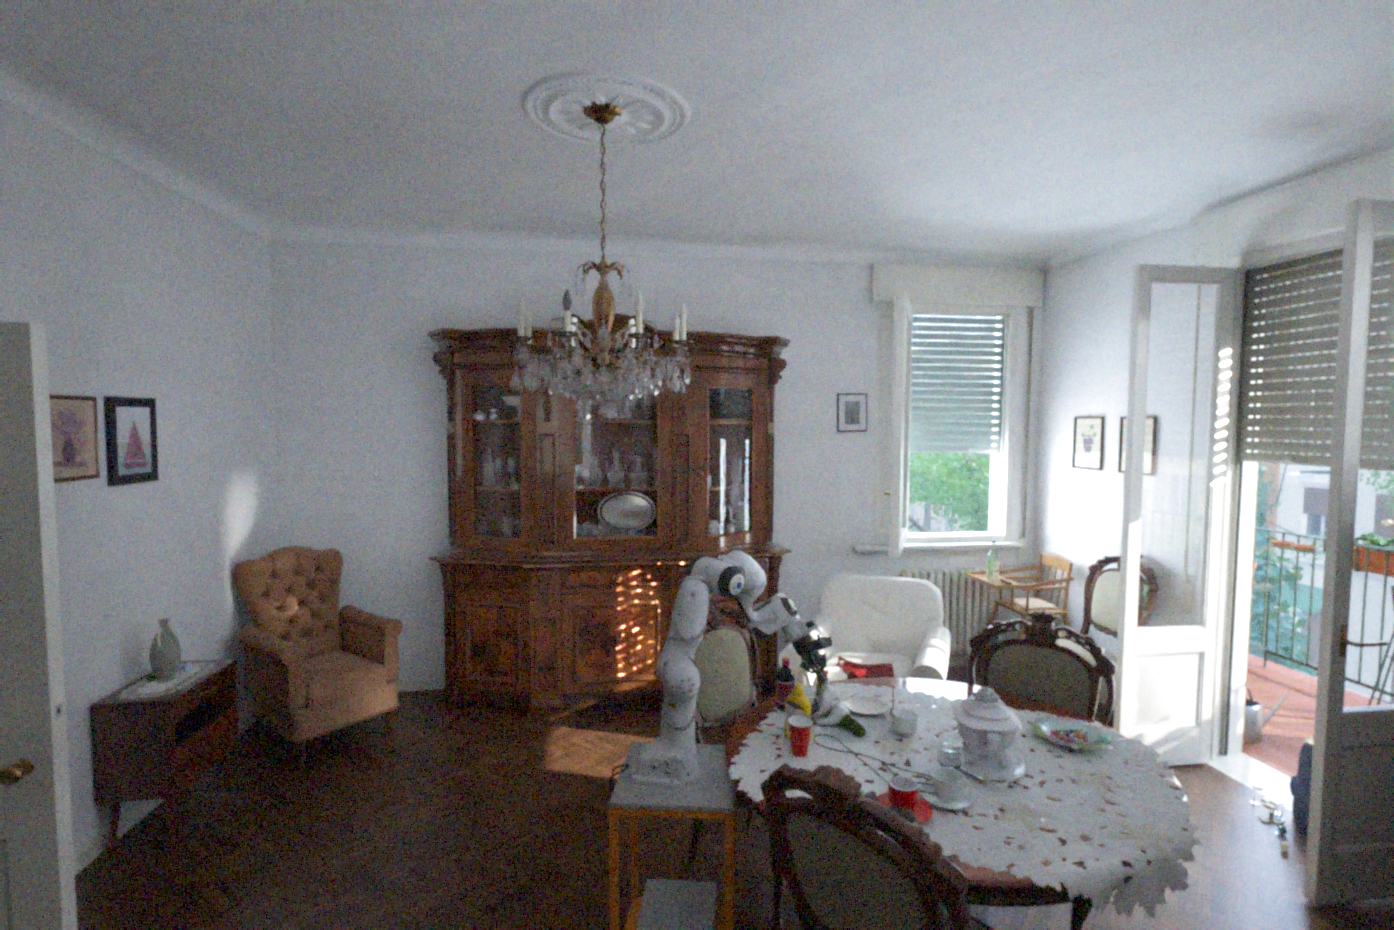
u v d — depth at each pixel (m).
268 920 2.541
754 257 4.846
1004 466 5.246
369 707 3.919
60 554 2.729
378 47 2.305
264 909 2.598
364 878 2.776
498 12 2.103
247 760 3.729
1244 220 3.469
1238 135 2.968
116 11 2.109
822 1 2.039
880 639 4.298
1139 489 3.572
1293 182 3.226
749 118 2.829
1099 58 2.348
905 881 1.457
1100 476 4.572
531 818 3.201
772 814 1.765
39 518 1.553
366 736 4.019
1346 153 3.023
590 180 3.570
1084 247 4.687
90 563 2.887
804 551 5.034
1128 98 2.636
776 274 4.879
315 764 3.690
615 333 2.841
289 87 2.587
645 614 4.367
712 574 2.208
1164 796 1.980
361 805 3.301
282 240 4.418
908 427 4.980
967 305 5.092
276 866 2.848
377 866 2.851
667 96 2.624
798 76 2.482
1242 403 3.717
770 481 4.661
